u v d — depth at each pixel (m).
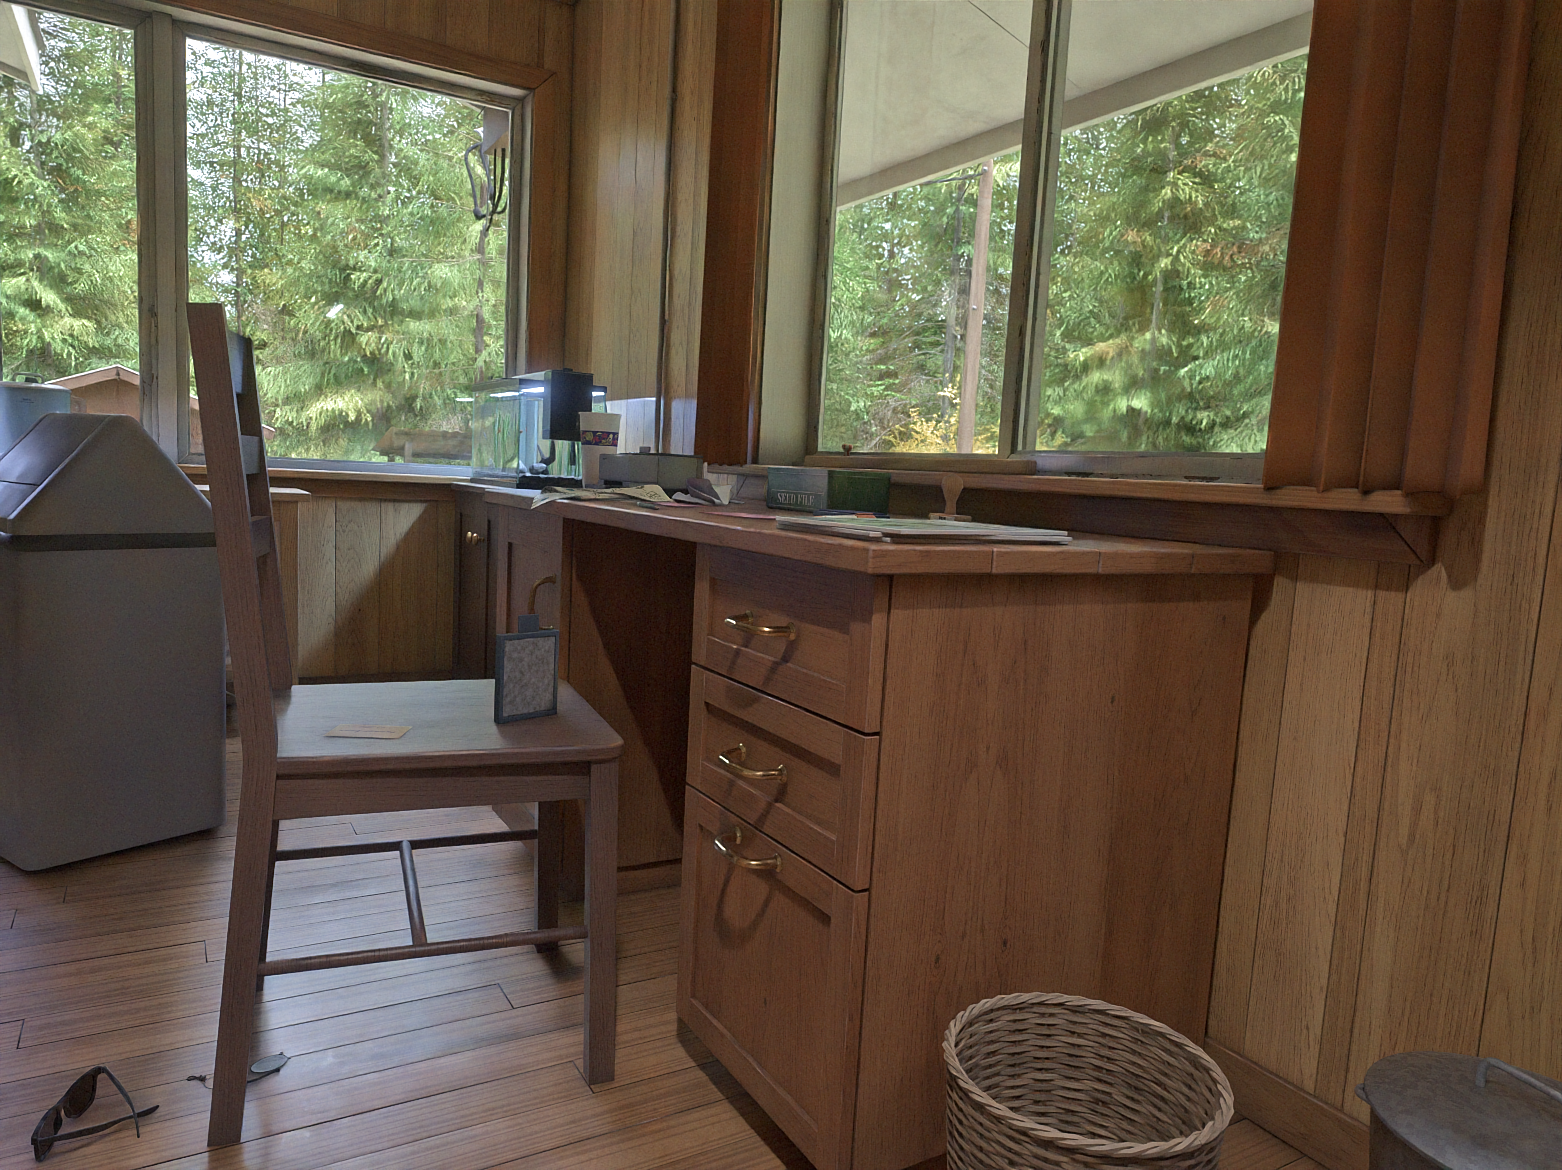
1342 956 1.260
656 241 2.958
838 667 1.088
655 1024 1.515
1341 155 1.173
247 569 1.136
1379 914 1.221
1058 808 1.185
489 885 1.976
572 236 3.554
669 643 1.933
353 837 2.183
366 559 3.398
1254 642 1.356
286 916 1.798
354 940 1.724
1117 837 1.243
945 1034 1.019
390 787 1.231
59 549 1.865
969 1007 1.071
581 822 1.890
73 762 1.926
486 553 3.102
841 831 1.072
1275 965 1.337
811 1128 1.130
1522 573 1.088
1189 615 1.257
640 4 3.033
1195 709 1.286
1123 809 1.242
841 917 1.074
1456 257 1.061
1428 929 1.174
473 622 3.241
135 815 2.026
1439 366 1.074
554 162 3.541
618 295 3.206
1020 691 1.131
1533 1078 0.942
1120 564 1.156
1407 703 1.190
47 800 1.897
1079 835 1.208
